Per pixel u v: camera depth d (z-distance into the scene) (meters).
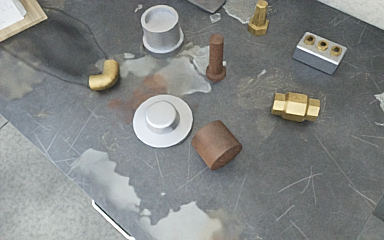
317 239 0.520
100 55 0.733
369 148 0.585
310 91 0.649
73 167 0.609
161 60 0.714
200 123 0.633
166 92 0.673
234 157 0.595
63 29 0.780
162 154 0.609
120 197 0.576
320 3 0.758
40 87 0.703
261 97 0.651
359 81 0.652
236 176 0.578
